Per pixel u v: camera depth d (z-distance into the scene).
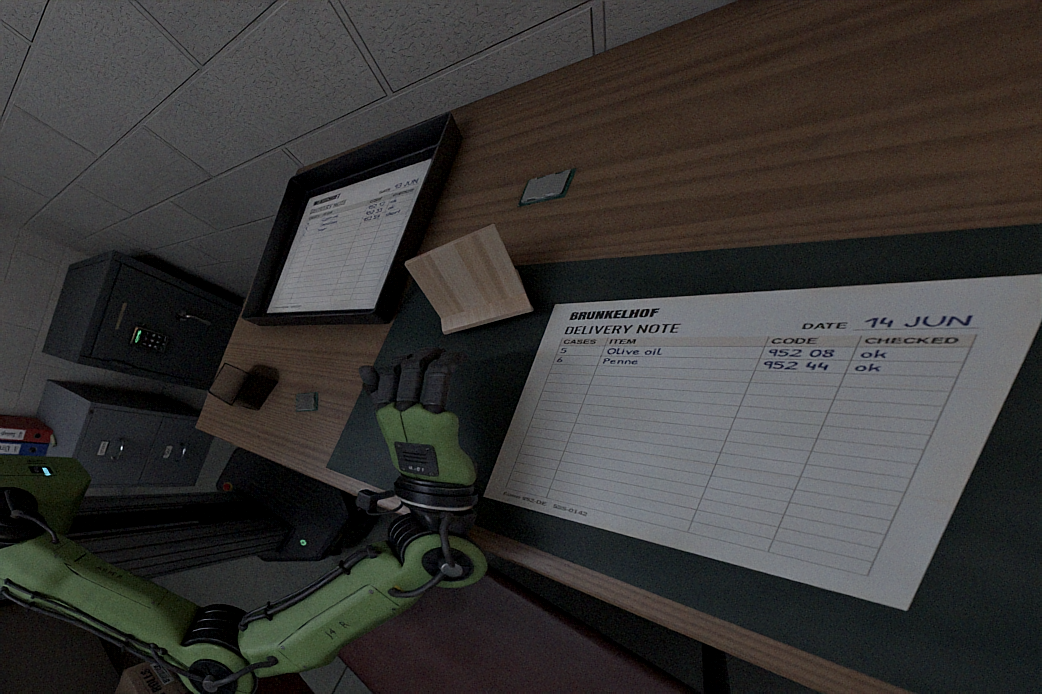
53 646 1.828
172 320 1.538
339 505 1.010
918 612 0.223
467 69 0.452
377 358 0.514
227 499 1.190
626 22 0.368
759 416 0.277
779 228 0.288
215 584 1.617
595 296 0.358
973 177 0.237
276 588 1.381
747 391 0.283
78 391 1.610
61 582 0.438
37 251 1.618
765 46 0.311
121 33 0.515
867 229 0.261
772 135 0.299
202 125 0.663
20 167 0.996
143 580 0.457
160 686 1.364
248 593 1.474
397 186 0.536
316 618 0.350
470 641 0.577
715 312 0.302
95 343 1.381
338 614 0.340
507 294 0.382
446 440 0.301
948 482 0.224
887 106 0.264
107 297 1.349
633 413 0.325
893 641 0.227
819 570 0.248
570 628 0.502
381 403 0.336
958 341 0.229
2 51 0.599
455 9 0.392
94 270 1.416
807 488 0.257
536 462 0.367
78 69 0.599
